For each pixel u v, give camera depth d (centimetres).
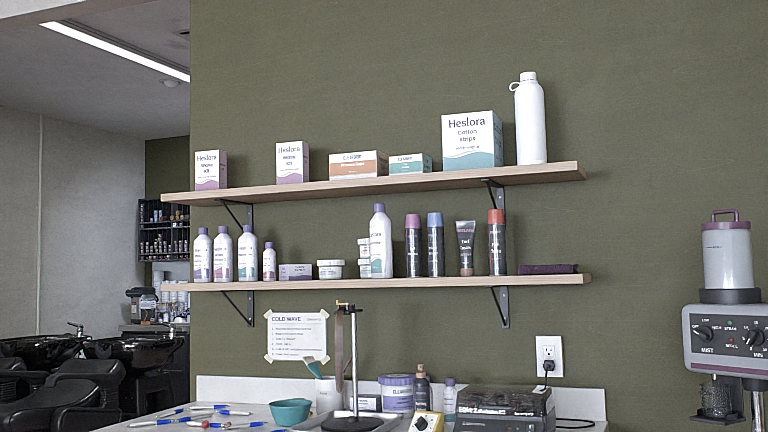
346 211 236.2
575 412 203.1
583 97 210.3
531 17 217.8
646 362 198.7
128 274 691.0
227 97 256.9
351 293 233.4
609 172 206.0
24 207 582.8
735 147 194.3
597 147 207.8
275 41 251.1
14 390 485.3
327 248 237.8
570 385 205.8
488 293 216.6
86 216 644.9
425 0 231.1
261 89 251.8
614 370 201.7
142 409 490.2
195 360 253.9
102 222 662.9
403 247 227.8
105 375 443.5
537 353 207.7
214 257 237.4
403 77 232.0
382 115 233.8
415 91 230.1
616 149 205.8
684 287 196.5
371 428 192.8
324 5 244.8
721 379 155.7
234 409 232.9
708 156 196.6
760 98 192.9
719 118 196.3
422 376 193.7
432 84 228.2
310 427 199.5
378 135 233.8
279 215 245.4
